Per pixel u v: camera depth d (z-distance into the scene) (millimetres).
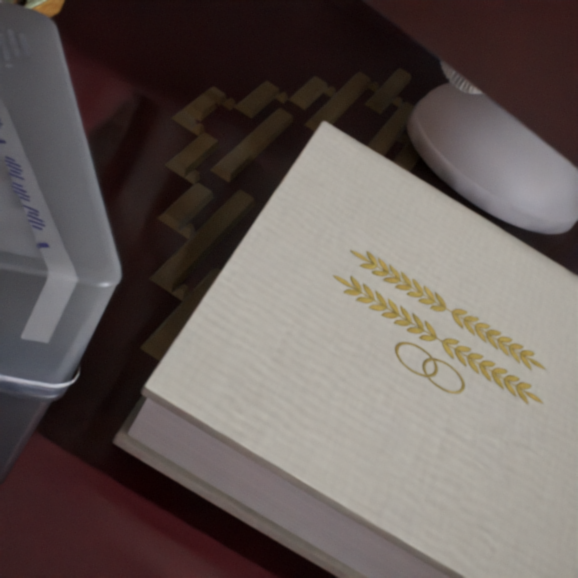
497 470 427
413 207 540
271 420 392
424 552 379
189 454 388
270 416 393
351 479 389
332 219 501
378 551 386
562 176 633
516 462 435
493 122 631
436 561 379
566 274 560
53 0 561
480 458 427
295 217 489
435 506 397
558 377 491
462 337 480
